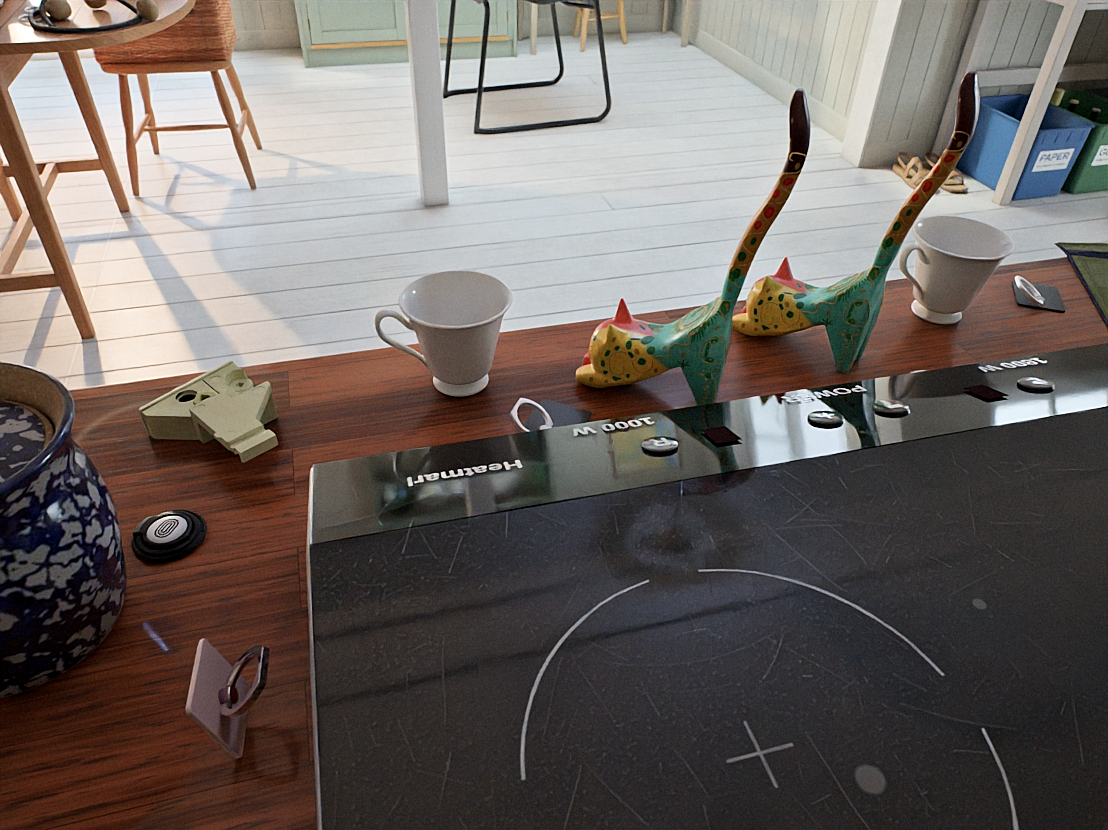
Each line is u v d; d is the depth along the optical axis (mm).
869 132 3178
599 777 266
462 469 405
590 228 2771
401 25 4120
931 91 3149
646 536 351
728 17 4254
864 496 374
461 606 319
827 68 3516
